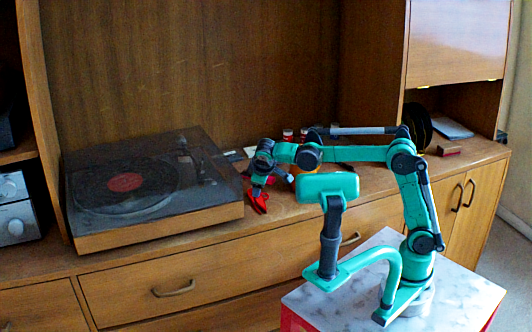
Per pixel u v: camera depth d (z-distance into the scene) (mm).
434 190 1378
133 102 1313
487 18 1282
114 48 1212
